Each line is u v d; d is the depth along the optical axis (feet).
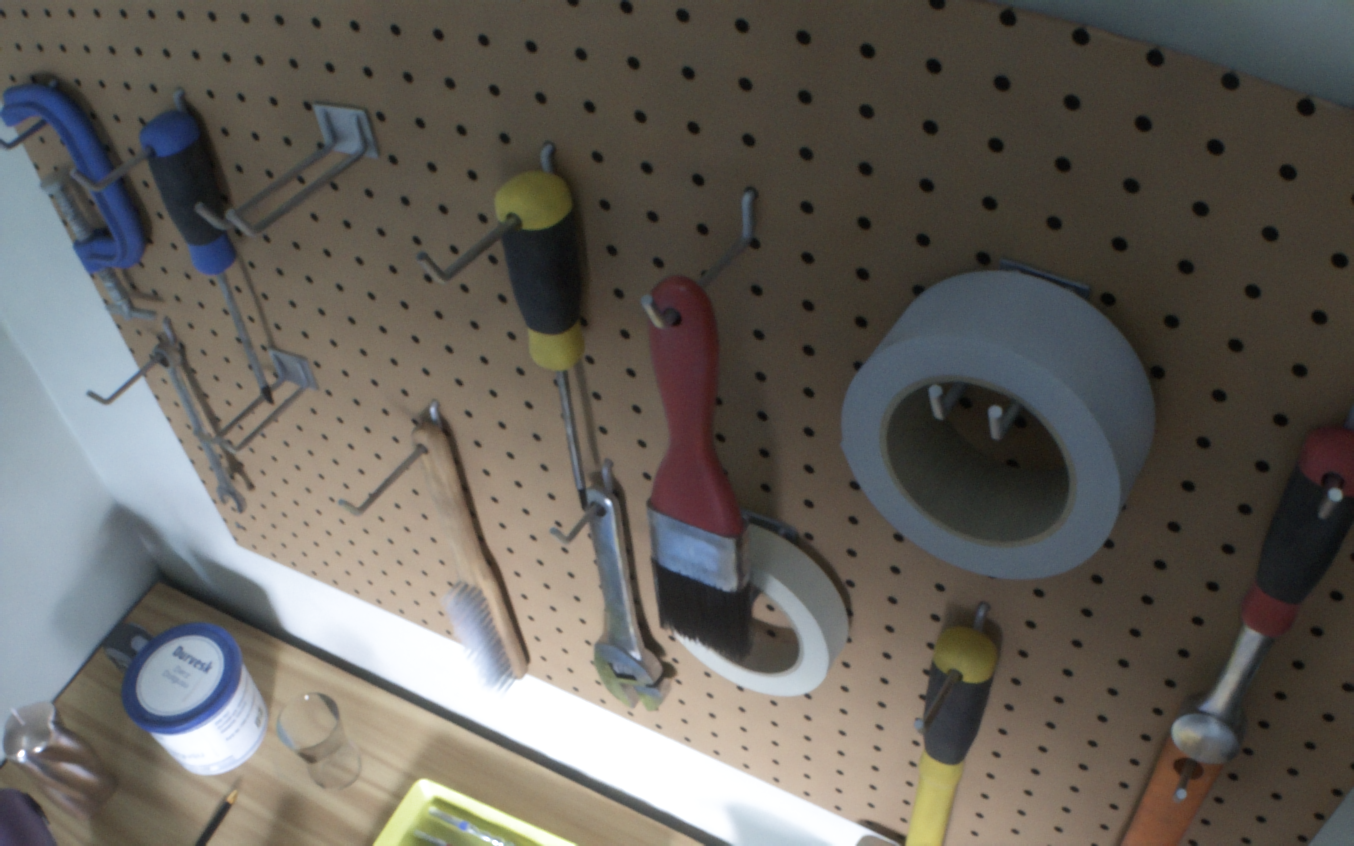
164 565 4.234
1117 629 1.837
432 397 2.308
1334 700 1.685
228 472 3.093
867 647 2.251
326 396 2.509
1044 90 1.166
